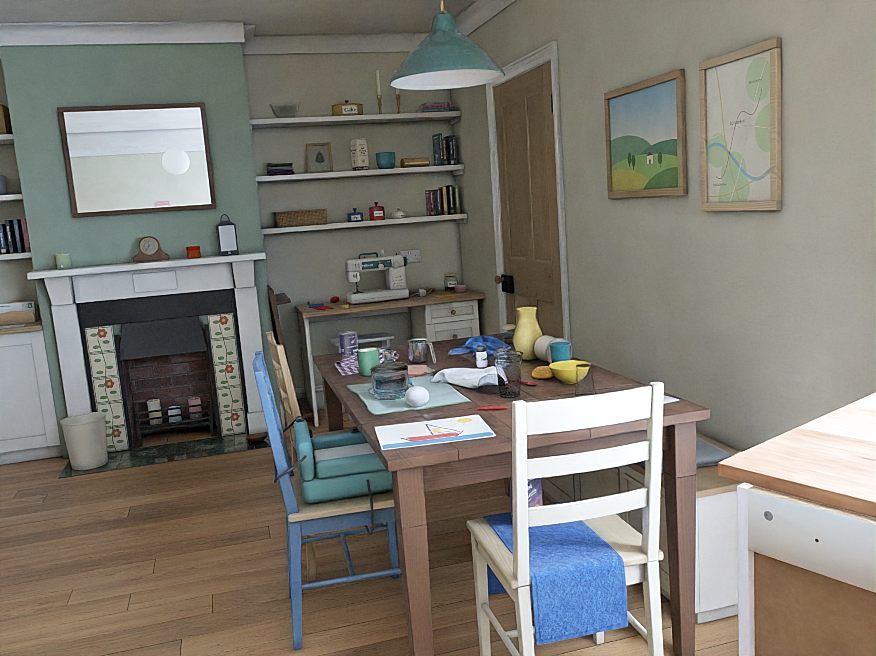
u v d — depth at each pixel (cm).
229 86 459.4
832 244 215.8
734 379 264.9
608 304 346.2
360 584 281.6
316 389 532.8
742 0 239.9
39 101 432.9
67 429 432.1
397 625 252.3
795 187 227.1
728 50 248.9
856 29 199.8
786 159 229.3
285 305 521.3
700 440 266.1
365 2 427.1
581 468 180.3
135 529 347.6
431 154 535.0
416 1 432.8
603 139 333.8
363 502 240.3
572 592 187.6
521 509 179.6
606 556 191.9
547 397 233.3
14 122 430.9
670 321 299.2
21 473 440.7
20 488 415.0
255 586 285.9
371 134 521.9
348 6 432.9
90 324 453.5
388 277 510.4
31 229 440.4
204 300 469.5
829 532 109.1
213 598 279.1
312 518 235.6
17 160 433.8
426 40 244.8
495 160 460.3
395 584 279.7
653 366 315.0
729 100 249.3
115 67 441.2
